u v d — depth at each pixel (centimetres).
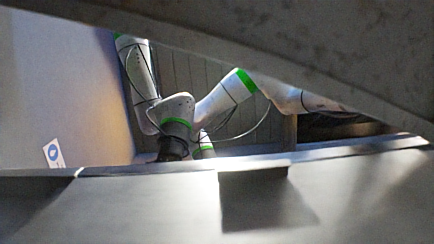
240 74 89.7
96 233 31.8
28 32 93.2
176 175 46.2
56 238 30.6
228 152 215.0
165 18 37.3
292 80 36.6
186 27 34.3
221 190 40.1
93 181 46.1
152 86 85.7
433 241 22.8
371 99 37.2
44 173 51.1
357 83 40.1
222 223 32.5
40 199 51.9
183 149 72.0
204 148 104.5
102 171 50.4
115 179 46.4
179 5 36.6
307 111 85.5
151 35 34.7
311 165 44.3
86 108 145.4
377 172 38.7
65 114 122.5
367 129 209.0
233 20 37.3
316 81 36.5
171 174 46.7
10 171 53.0
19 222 43.4
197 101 212.1
